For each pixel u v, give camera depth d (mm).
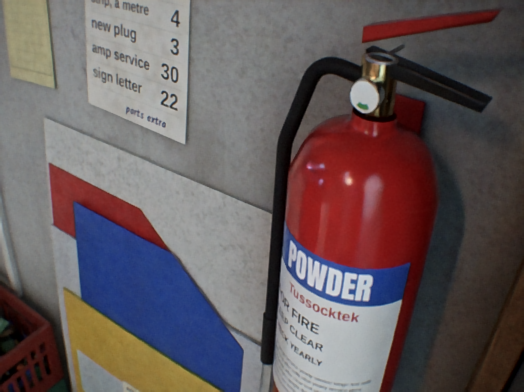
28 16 870
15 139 1046
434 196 477
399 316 517
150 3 706
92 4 769
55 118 934
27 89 955
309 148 487
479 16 387
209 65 695
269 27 624
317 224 474
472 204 566
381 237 458
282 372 590
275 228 582
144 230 874
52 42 861
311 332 527
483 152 538
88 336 1058
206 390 895
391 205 451
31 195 1089
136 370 997
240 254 780
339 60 480
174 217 831
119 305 965
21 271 1266
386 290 488
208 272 828
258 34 636
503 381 488
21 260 1241
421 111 555
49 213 1070
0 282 1340
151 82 760
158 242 864
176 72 727
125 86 793
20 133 1025
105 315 1004
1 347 1205
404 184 452
